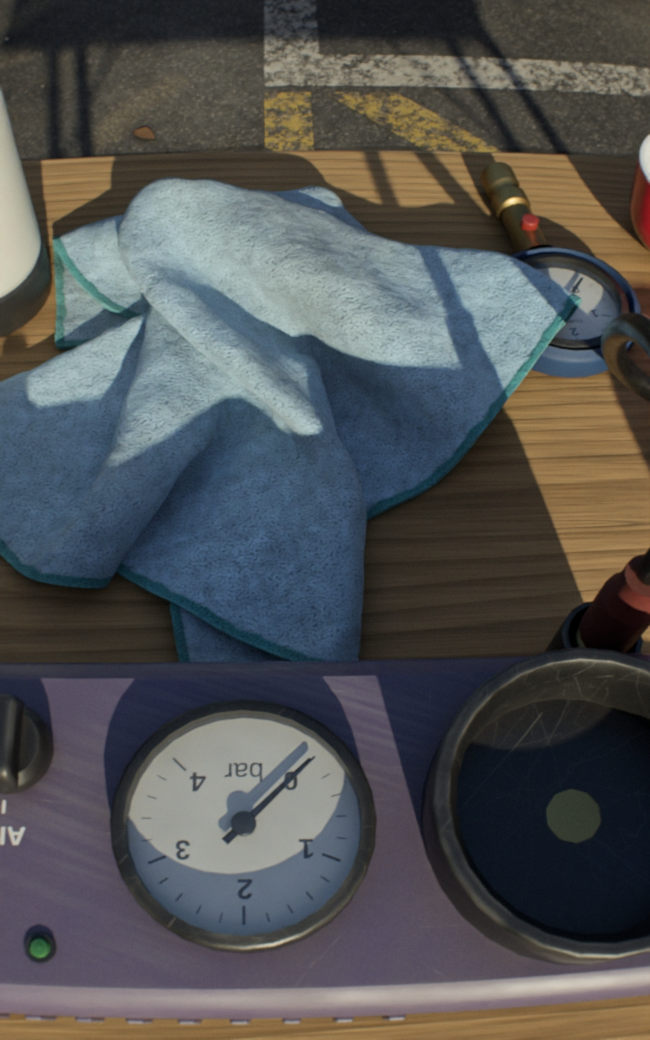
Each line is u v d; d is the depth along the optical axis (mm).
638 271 465
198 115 1632
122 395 411
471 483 403
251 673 288
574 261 442
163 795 266
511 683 262
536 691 275
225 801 266
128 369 417
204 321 385
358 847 261
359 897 258
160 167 487
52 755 271
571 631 344
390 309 397
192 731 275
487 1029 303
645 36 1822
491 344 412
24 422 400
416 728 281
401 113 1651
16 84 1671
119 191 478
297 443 385
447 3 1837
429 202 481
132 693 283
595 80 1731
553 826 268
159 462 373
